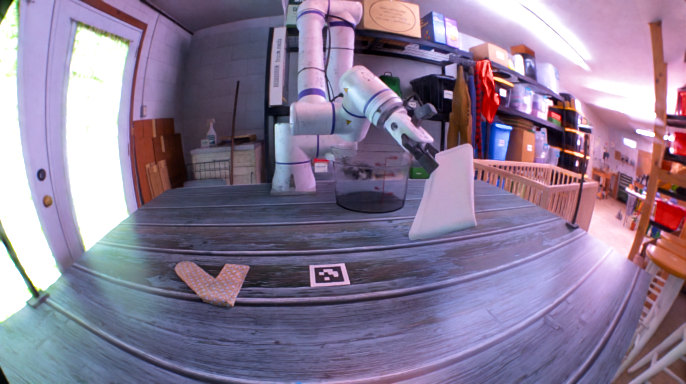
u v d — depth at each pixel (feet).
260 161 7.092
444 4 5.628
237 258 1.701
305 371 0.830
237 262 1.648
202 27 5.951
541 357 0.662
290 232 2.201
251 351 0.897
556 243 1.794
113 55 2.210
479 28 6.827
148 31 3.252
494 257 1.720
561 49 5.087
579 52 4.262
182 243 1.807
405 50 7.848
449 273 1.571
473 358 0.831
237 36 6.592
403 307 1.269
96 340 0.445
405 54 7.772
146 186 4.779
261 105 7.631
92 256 1.143
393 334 1.068
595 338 0.529
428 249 1.922
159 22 3.589
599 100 7.710
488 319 1.073
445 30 5.861
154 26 3.427
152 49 3.871
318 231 2.243
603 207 9.957
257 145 6.582
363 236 2.164
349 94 1.968
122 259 1.316
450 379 0.741
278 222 2.409
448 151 1.736
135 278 1.161
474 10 5.422
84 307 0.580
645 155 7.039
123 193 3.750
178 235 1.942
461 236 2.131
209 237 1.982
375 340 1.033
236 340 0.944
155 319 0.886
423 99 7.341
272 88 5.092
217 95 7.167
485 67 5.900
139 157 4.414
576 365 0.460
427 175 7.289
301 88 2.208
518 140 7.851
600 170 11.436
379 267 1.686
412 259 1.781
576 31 3.091
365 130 2.360
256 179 6.496
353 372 0.840
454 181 1.483
